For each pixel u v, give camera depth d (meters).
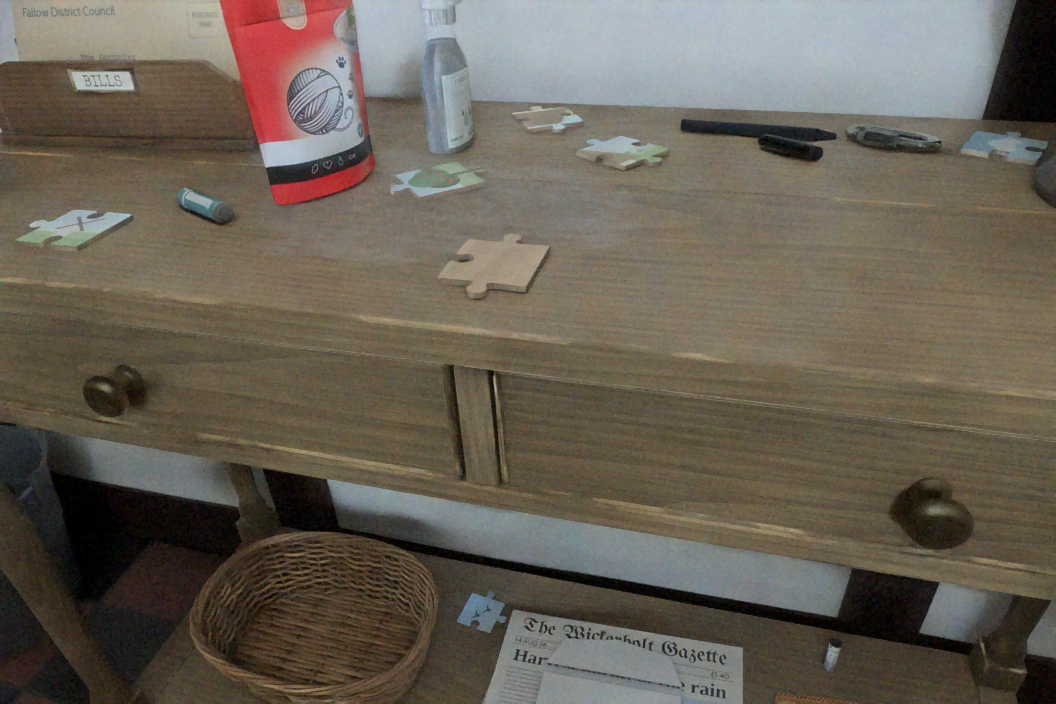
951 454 0.366
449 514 1.091
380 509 1.127
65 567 1.194
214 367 0.473
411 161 0.579
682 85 0.676
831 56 0.631
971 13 0.586
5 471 1.241
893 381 0.321
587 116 0.661
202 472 1.196
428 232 0.466
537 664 0.906
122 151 0.635
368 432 0.468
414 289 0.404
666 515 0.443
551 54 0.691
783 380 0.336
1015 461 0.359
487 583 1.038
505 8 0.679
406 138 0.629
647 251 0.431
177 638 0.981
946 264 0.404
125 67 0.604
